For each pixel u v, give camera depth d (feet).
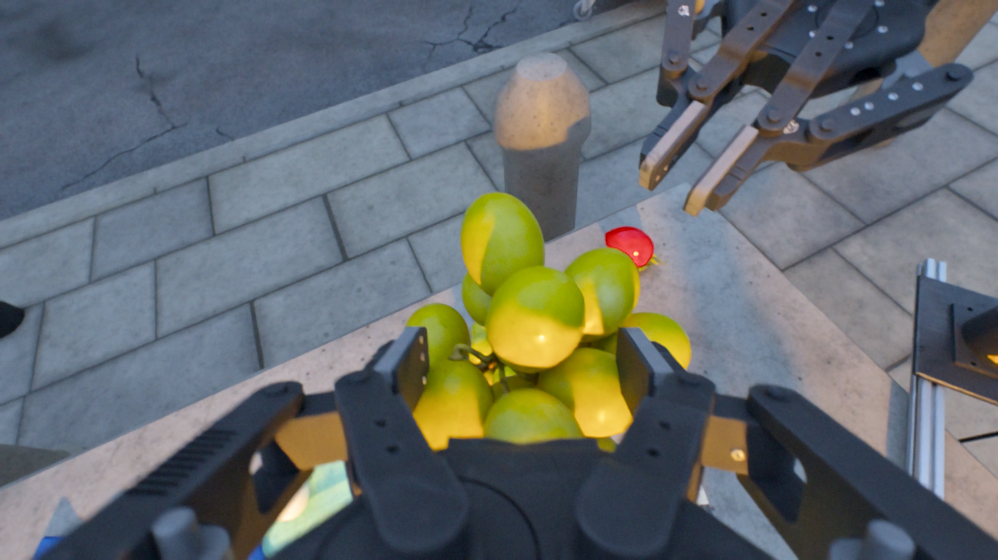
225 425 0.283
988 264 4.563
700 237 1.869
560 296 0.415
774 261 4.778
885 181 5.283
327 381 1.633
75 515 1.438
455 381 0.471
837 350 1.553
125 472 1.503
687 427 0.248
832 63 0.554
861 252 4.758
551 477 0.236
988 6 4.189
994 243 4.696
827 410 1.444
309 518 1.378
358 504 0.218
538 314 0.408
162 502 0.216
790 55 0.574
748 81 0.640
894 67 0.557
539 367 0.441
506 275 0.503
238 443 0.264
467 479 0.234
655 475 0.209
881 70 0.579
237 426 0.282
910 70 0.521
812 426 0.275
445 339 0.590
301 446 0.324
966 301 1.527
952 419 3.767
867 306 4.404
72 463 1.534
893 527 0.196
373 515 0.181
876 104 0.519
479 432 0.465
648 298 1.725
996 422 3.728
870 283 4.543
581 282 0.508
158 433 1.571
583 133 2.862
